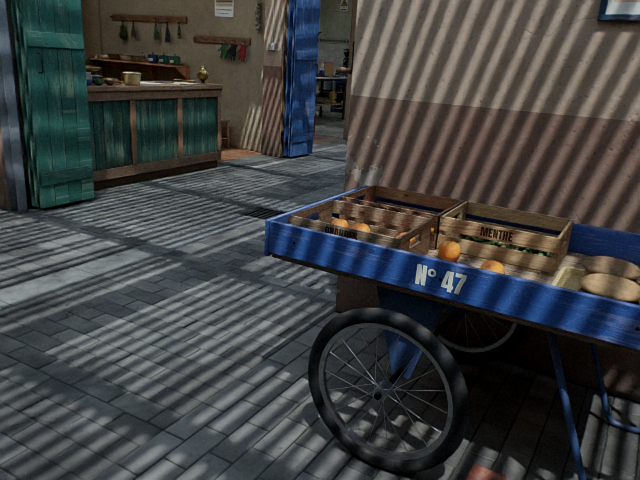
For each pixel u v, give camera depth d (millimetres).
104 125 4984
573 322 1501
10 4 3964
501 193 2412
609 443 2067
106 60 8191
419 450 1783
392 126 2587
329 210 2167
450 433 1689
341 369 2432
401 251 1709
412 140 2555
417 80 2481
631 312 1426
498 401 2273
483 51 2318
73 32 4282
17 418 2004
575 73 2172
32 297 2941
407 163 2592
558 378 1648
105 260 3492
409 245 1849
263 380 2314
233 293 3122
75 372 2296
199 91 5870
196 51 7691
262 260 3640
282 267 3543
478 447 1996
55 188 4400
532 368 2522
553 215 2329
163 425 2007
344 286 2918
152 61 7861
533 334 2484
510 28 2249
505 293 1574
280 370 2393
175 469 1805
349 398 2231
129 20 8131
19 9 3951
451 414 1683
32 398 2117
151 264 3467
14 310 2781
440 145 2496
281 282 3307
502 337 2558
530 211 2370
